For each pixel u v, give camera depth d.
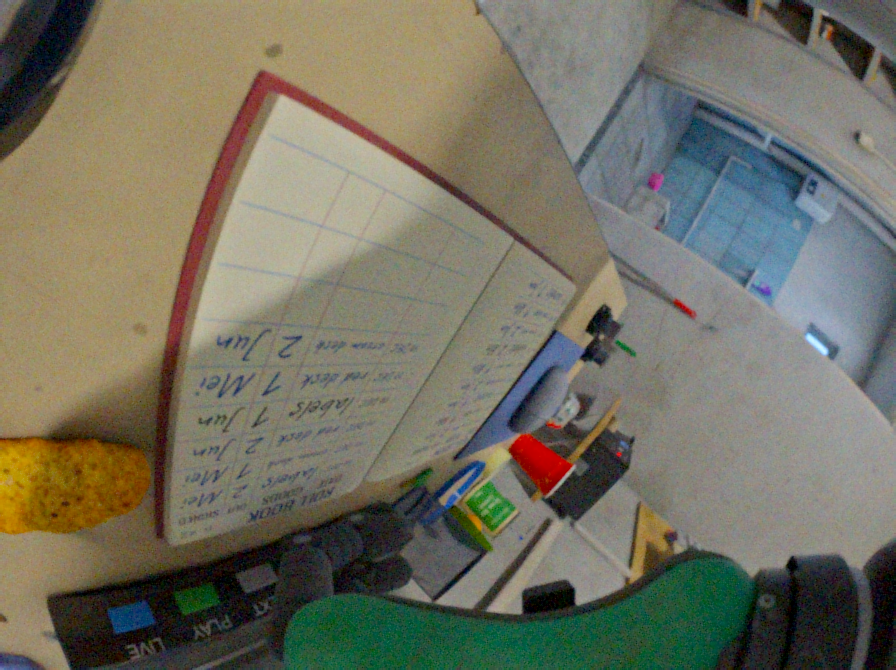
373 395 0.155
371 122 0.085
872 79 0.566
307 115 0.066
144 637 0.092
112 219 0.053
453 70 0.090
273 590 0.164
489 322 0.195
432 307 0.145
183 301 0.076
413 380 0.175
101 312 0.061
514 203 0.156
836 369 0.918
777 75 0.985
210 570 0.150
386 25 0.068
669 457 1.303
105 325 0.063
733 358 1.187
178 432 0.090
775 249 2.191
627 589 0.060
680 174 2.674
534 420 0.407
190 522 0.113
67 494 0.053
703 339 1.266
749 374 1.143
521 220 0.170
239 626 0.132
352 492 0.236
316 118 0.067
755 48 1.027
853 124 0.762
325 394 0.130
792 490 0.966
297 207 0.077
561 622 0.059
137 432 0.085
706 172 2.534
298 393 0.119
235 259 0.074
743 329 1.169
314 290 0.097
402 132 0.094
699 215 2.560
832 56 0.735
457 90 0.096
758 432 1.096
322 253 0.091
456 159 0.115
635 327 1.434
